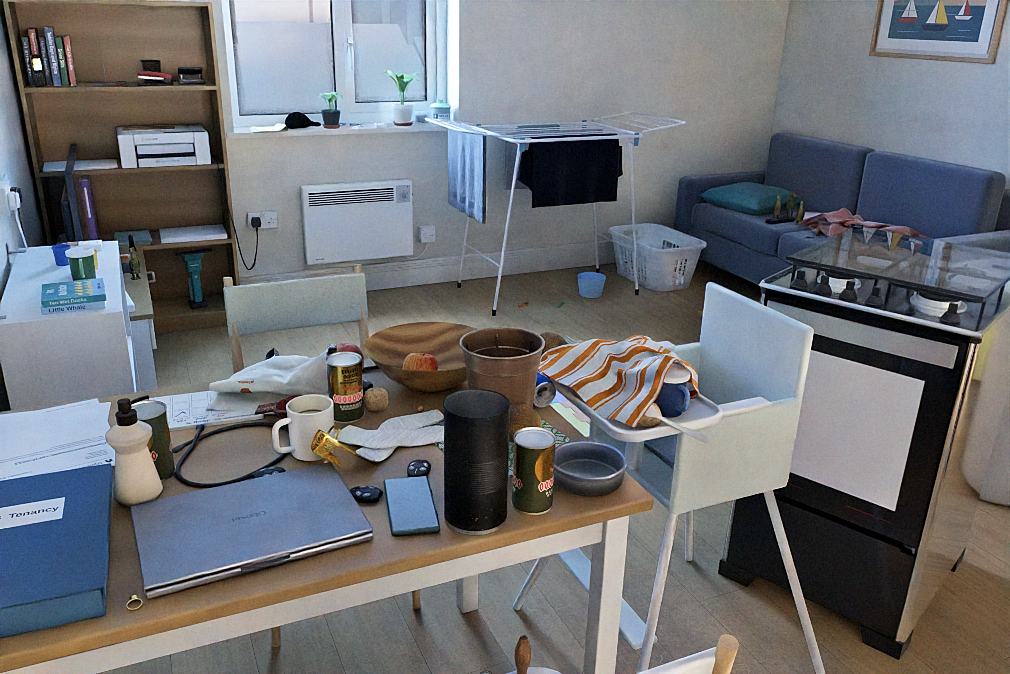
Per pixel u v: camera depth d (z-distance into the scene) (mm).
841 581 2118
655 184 5266
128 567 1177
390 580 1262
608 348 1745
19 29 3601
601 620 1467
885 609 2056
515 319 4307
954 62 4241
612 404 1637
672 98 5098
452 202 4496
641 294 4735
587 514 1328
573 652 2070
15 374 2107
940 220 4047
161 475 1388
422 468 1424
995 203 3865
